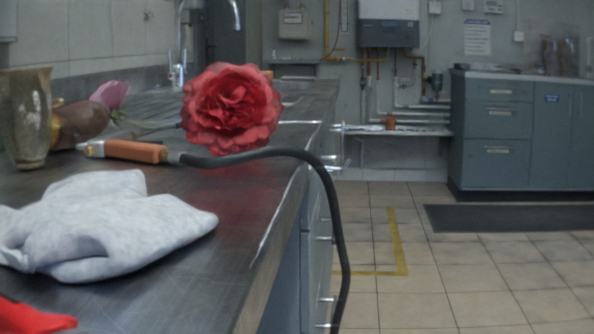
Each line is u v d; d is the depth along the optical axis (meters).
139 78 1.529
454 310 1.915
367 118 3.741
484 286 2.104
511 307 1.896
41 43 0.993
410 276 2.250
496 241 2.621
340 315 0.635
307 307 0.939
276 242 0.356
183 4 1.651
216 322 0.227
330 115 1.175
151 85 1.631
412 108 3.738
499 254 2.442
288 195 0.434
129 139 0.614
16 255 0.250
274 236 0.347
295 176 0.497
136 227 0.285
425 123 3.713
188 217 0.329
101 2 1.261
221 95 0.595
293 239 0.909
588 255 2.332
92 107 0.682
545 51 3.489
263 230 0.350
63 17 1.076
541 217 2.956
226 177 0.494
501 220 2.937
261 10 3.701
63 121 0.618
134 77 1.490
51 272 0.256
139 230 0.284
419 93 3.708
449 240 2.667
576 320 1.725
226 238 0.335
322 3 3.635
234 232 0.346
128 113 1.079
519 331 1.708
